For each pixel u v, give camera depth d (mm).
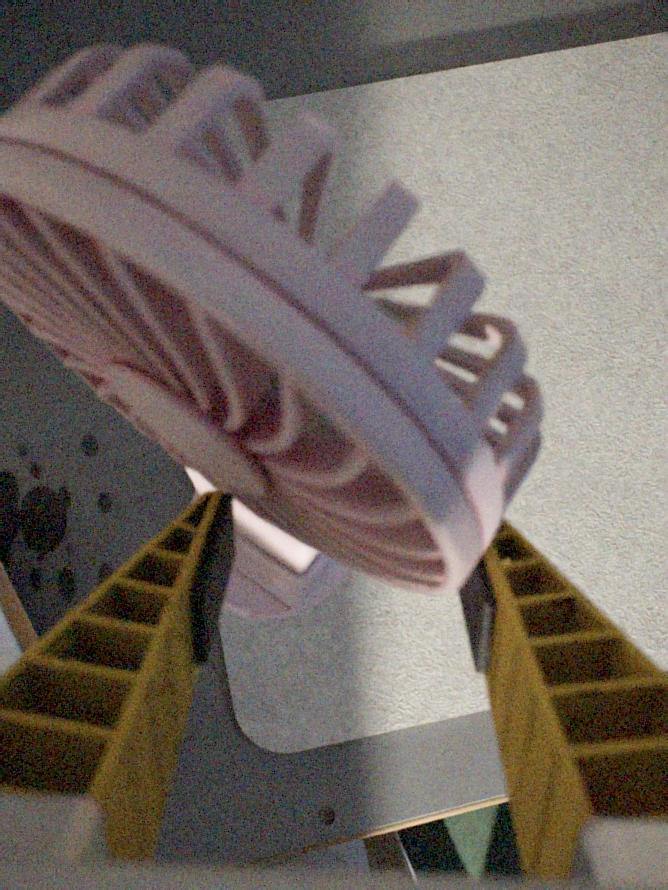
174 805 311
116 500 333
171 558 117
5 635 274
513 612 103
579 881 67
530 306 350
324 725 315
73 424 339
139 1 380
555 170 363
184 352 87
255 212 75
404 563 111
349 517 100
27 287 104
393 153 363
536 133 367
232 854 308
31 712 95
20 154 81
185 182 75
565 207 360
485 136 366
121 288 87
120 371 108
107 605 109
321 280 75
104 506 333
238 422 95
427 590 119
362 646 321
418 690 318
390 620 323
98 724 95
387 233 78
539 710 86
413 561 110
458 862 1048
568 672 100
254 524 200
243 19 379
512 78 372
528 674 91
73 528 331
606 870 63
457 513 88
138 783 86
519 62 374
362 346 76
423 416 80
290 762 315
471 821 1058
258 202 75
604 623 101
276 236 74
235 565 249
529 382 98
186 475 336
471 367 105
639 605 326
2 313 348
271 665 319
